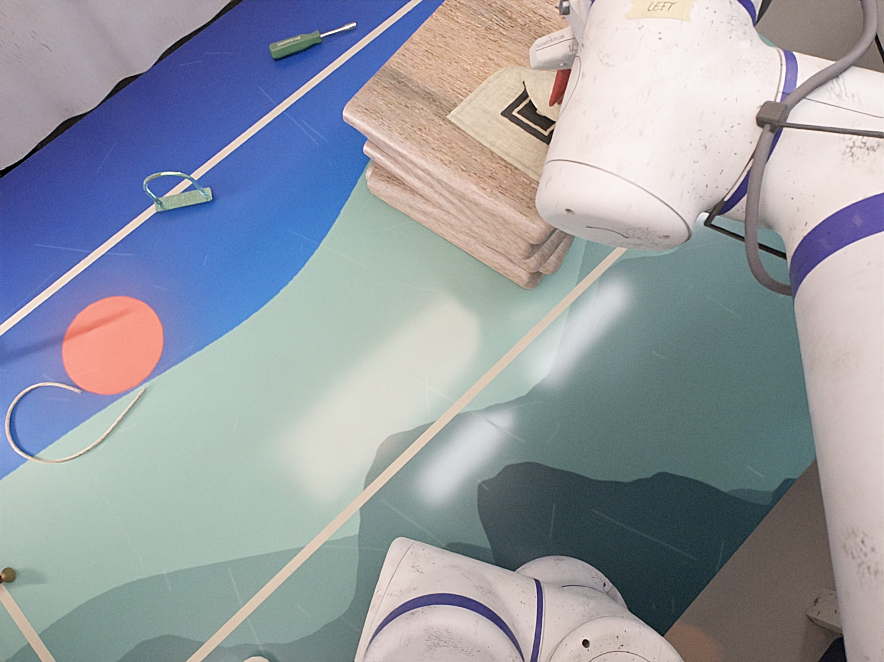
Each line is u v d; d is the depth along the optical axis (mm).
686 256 949
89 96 1001
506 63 767
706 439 874
